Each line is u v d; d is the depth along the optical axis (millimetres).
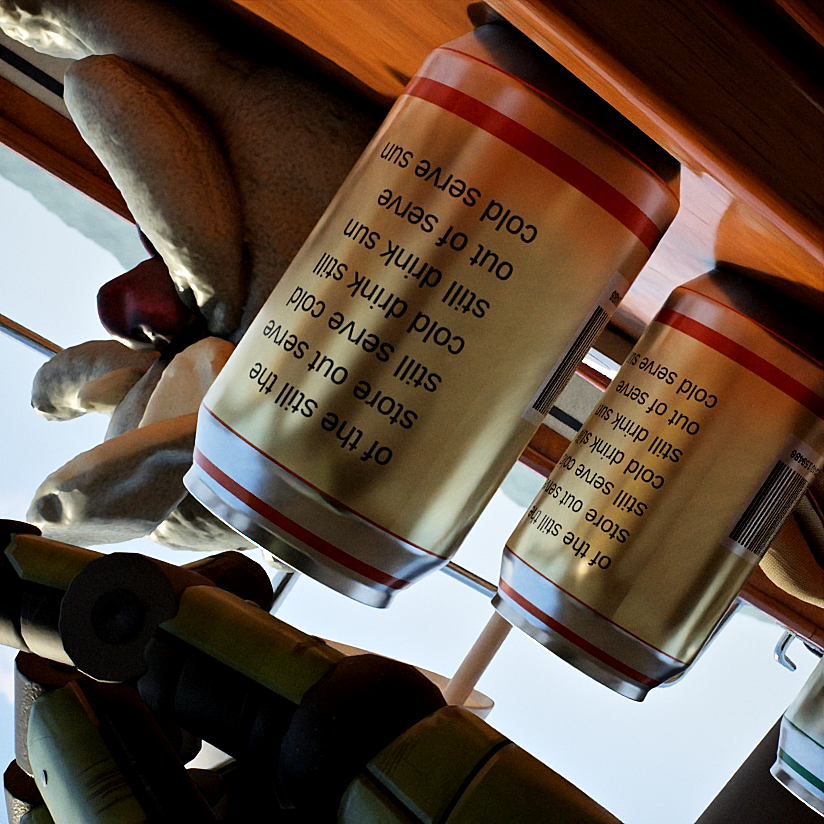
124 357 696
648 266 584
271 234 624
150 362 690
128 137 612
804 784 505
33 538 220
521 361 346
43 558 216
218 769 278
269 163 624
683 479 465
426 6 387
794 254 275
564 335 350
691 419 467
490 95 340
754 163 252
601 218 343
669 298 493
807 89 253
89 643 209
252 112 628
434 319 338
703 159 252
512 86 339
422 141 345
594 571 468
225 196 619
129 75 620
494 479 360
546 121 337
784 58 249
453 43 356
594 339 364
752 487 468
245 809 273
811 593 922
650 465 468
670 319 483
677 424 468
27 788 240
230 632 204
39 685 225
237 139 629
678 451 466
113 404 678
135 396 649
